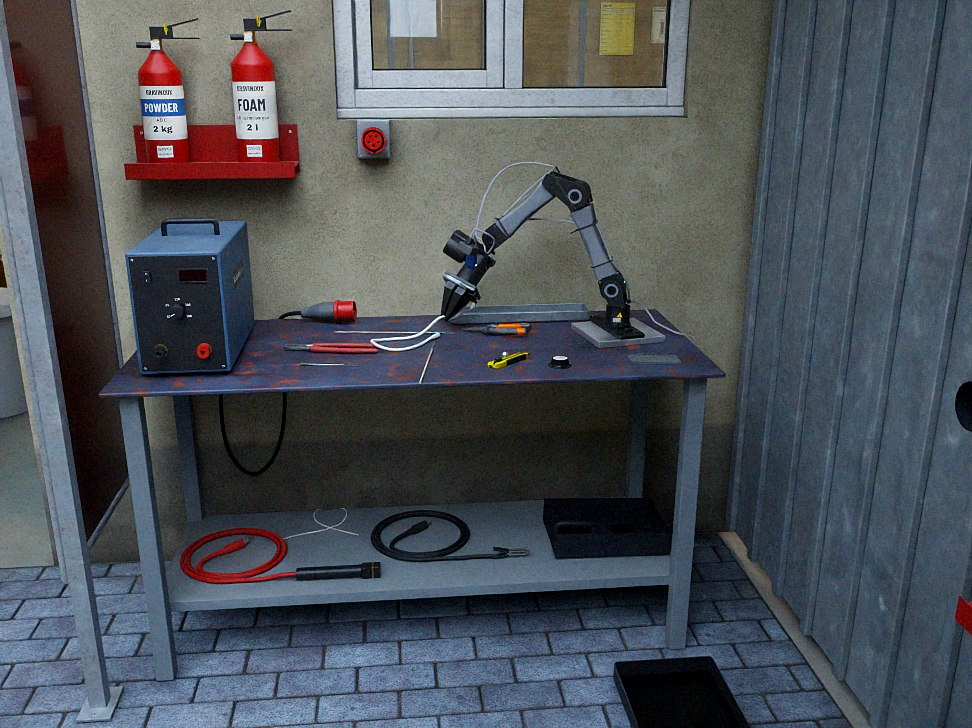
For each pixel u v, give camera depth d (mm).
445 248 2505
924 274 1879
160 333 2114
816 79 2323
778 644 2499
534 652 2466
